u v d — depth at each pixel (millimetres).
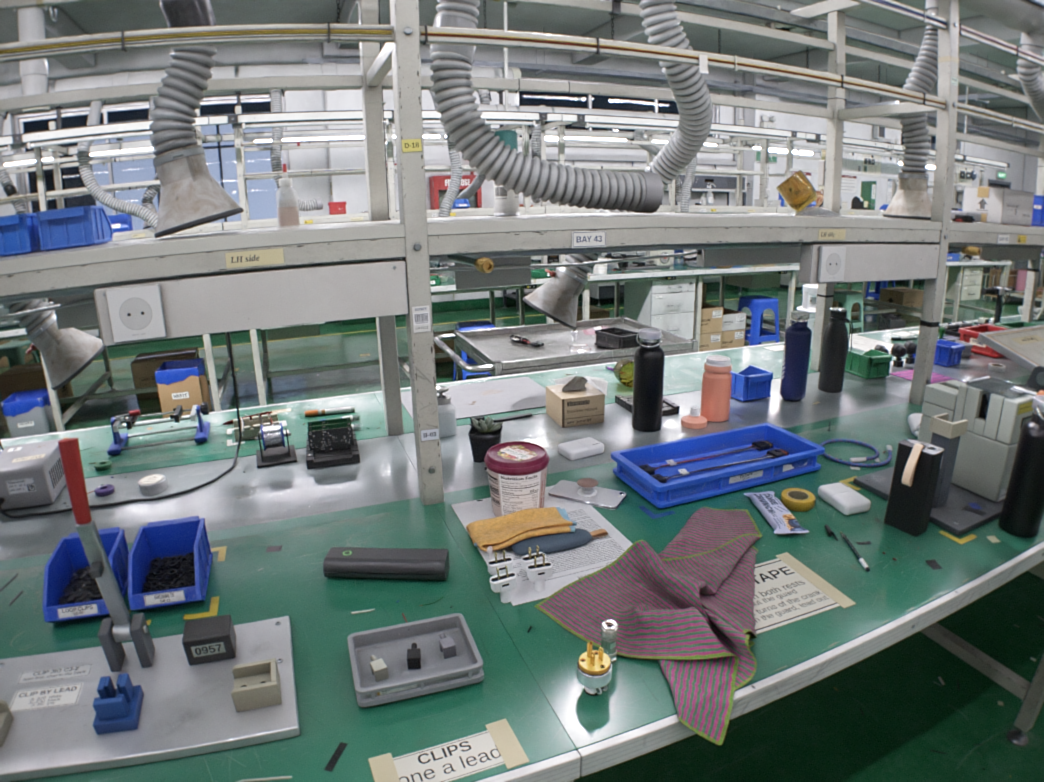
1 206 5825
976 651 1512
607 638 728
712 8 1672
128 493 1212
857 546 966
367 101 1297
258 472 1318
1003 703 1503
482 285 1549
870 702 1595
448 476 1288
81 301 1205
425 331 1074
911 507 979
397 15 916
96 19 5124
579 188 1243
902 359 2134
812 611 813
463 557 987
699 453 1337
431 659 745
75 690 646
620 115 5035
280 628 789
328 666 740
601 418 1575
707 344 5362
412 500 1183
